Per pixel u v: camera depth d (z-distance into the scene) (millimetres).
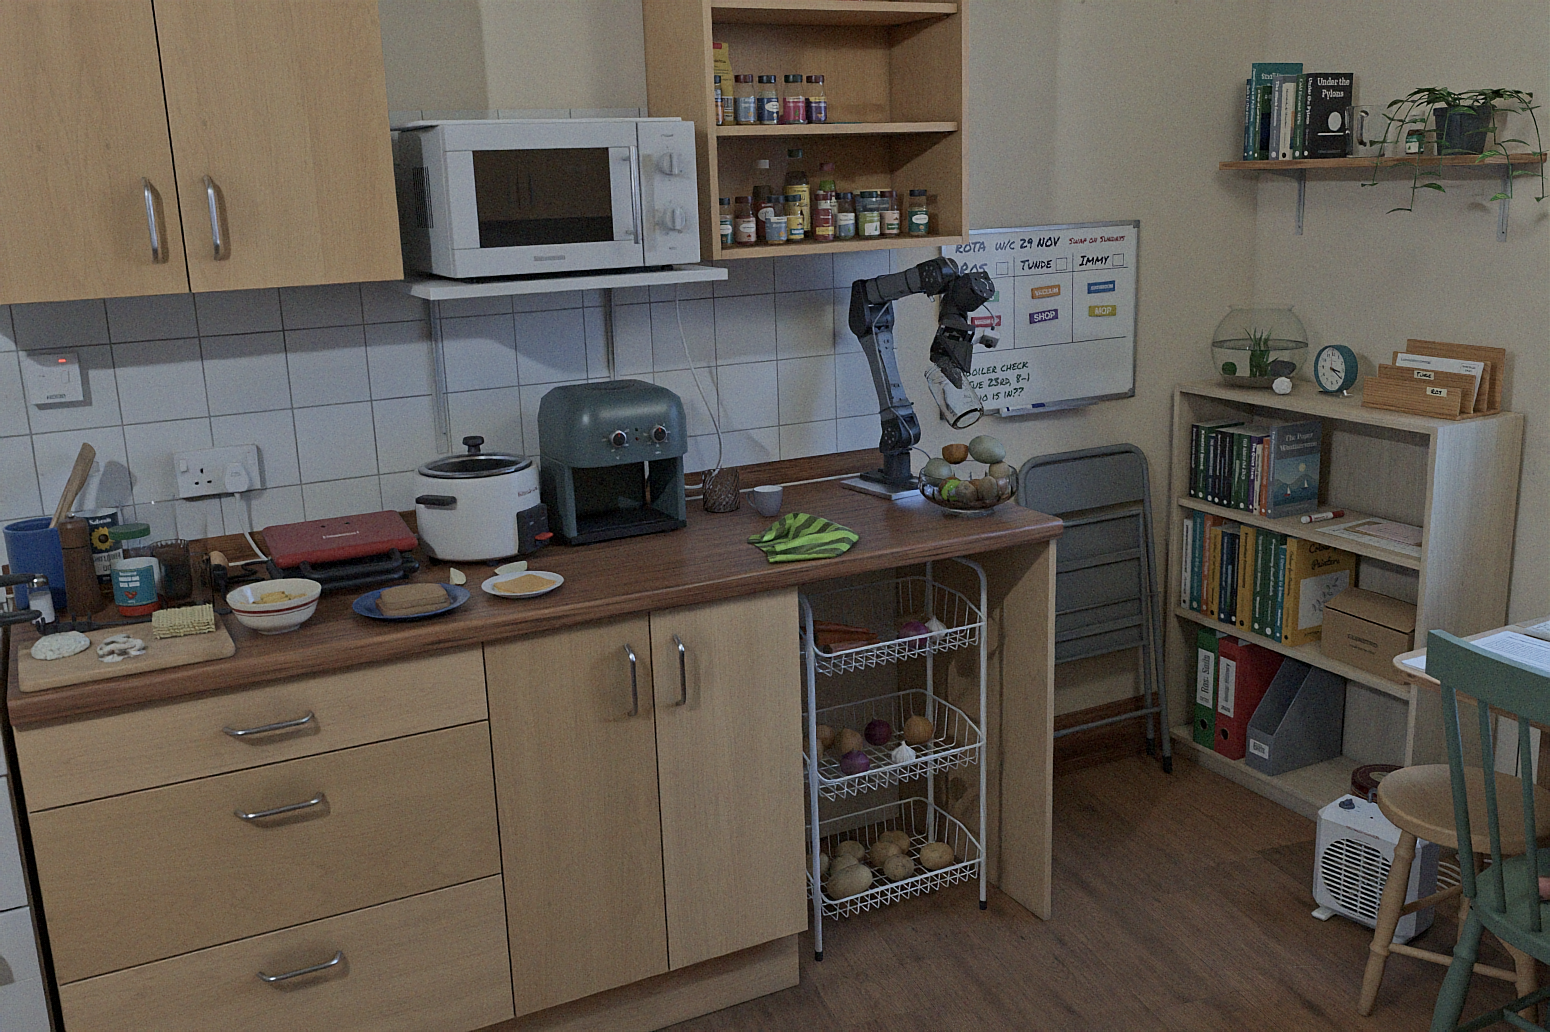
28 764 2076
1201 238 3684
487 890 2457
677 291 2965
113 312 2542
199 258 2303
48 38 2146
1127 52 3458
